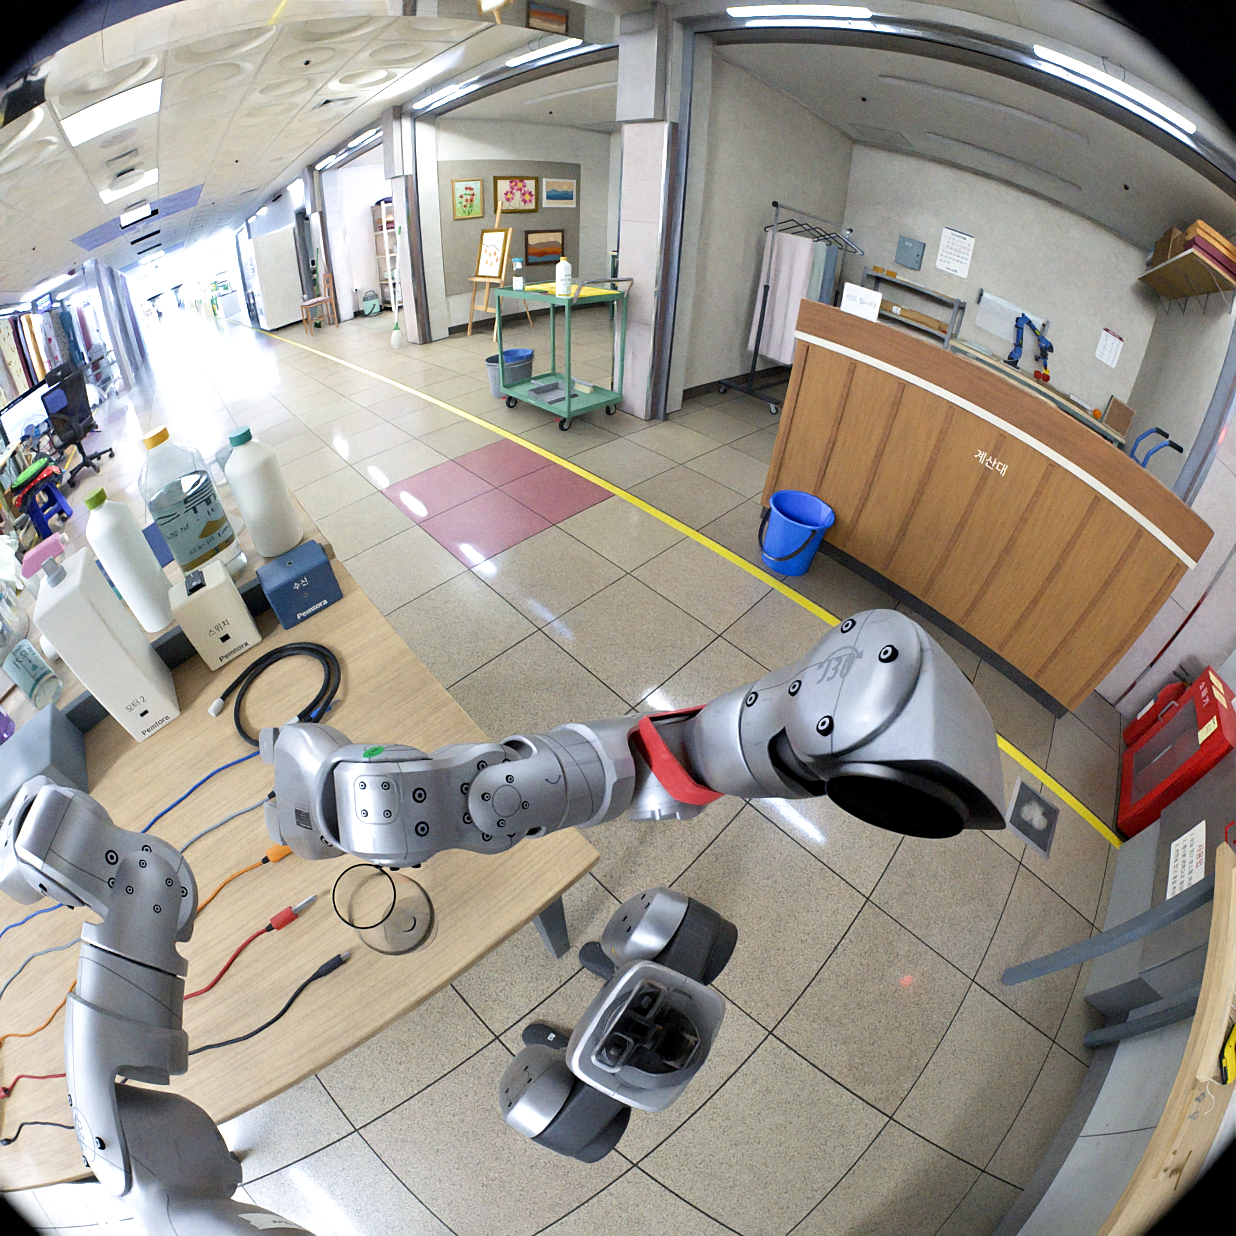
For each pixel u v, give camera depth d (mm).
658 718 314
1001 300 2488
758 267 2858
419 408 3093
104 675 394
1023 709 1468
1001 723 1429
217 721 507
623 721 309
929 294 3025
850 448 1674
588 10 945
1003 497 1288
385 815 190
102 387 6621
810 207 2767
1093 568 1103
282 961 335
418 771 202
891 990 886
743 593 1849
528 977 958
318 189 4287
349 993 326
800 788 216
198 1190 57
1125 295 1591
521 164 3711
